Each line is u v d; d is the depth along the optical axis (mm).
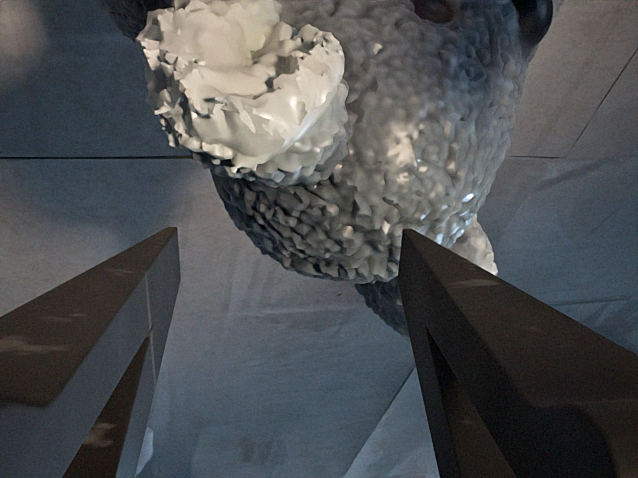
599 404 75
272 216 226
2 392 85
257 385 765
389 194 209
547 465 81
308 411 840
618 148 530
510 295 112
